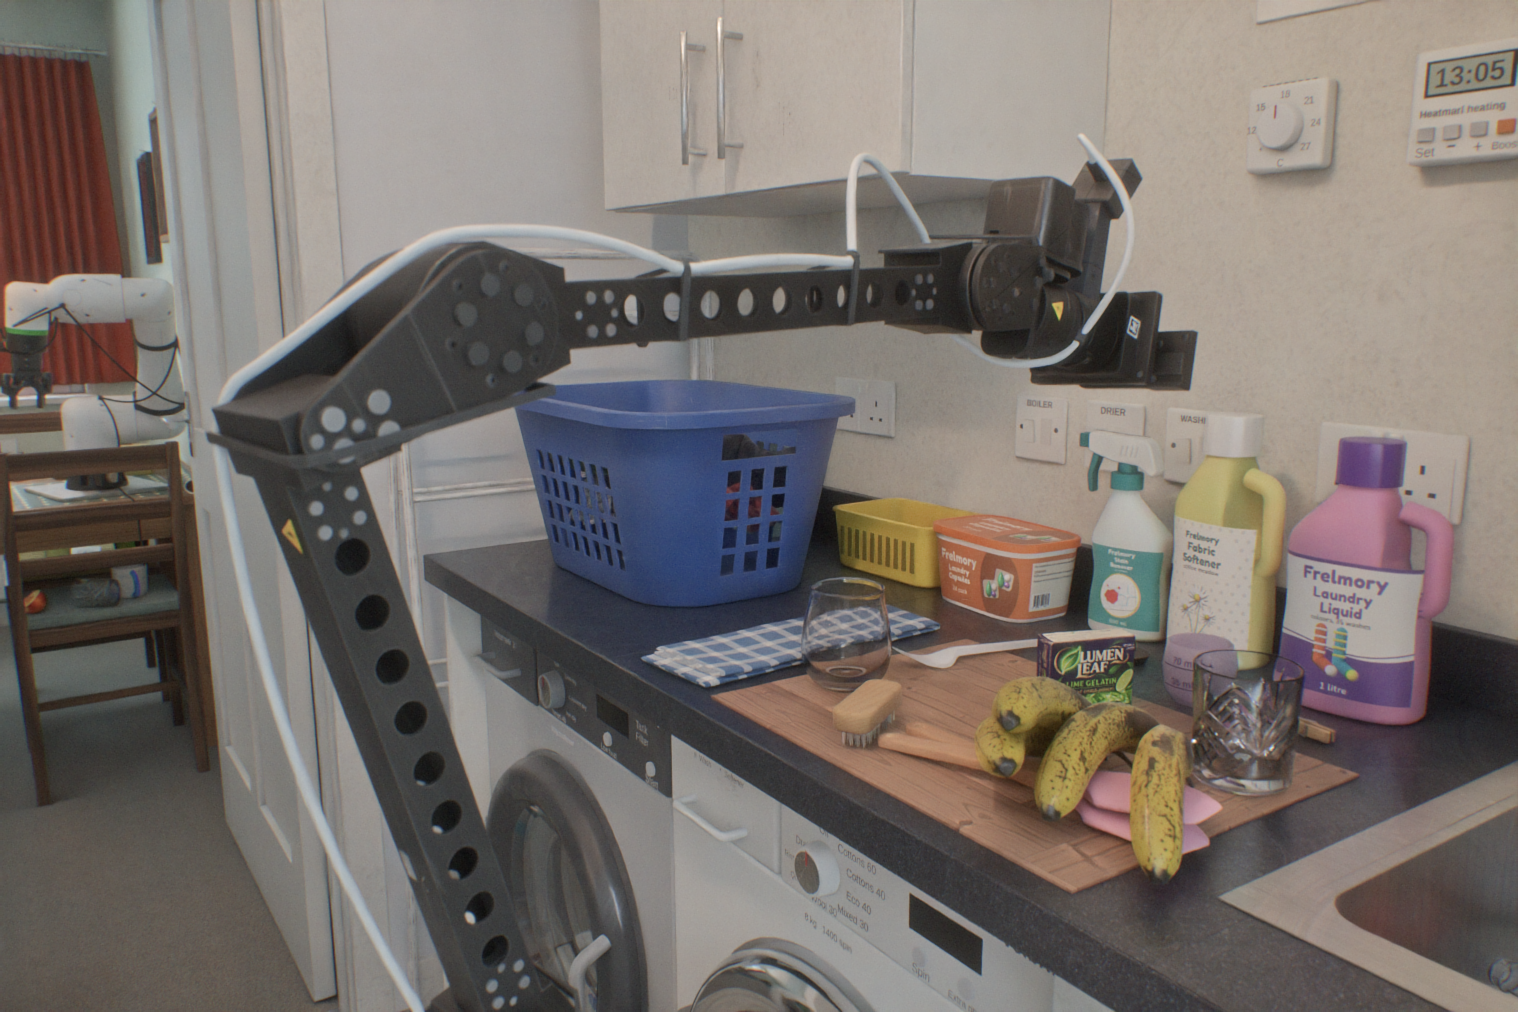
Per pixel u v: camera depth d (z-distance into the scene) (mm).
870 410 1824
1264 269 1257
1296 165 1190
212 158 2189
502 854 1754
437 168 1965
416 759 532
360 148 1893
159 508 3085
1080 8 1356
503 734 1793
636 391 1843
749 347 2109
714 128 1542
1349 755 996
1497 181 1058
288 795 2171
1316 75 1186
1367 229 1160
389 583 511
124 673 4097
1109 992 711
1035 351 858
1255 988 666
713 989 1209
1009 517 1528
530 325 513
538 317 519
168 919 2486
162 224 3800
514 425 2111
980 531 1448
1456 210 1089
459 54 1956
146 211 4092
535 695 1653
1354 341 1183
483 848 564
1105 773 884
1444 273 1104
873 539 1612
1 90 4330
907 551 1561
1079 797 841
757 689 1160
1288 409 1251
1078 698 935
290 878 2251
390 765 523
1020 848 828
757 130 1461
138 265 4515
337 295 533
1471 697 1106
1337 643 1076
